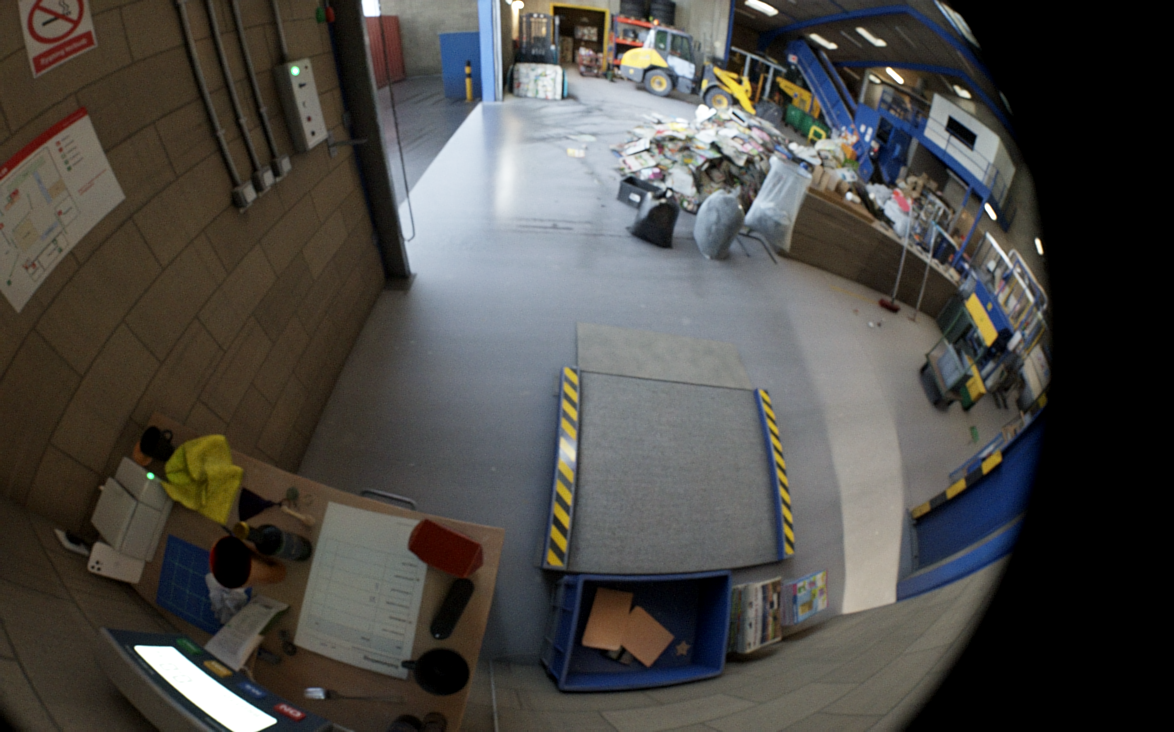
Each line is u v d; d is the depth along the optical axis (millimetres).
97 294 540
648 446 1485
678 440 1479
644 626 818
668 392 1664
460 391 1831
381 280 2365
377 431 1703
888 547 642
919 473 781
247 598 443
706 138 2993
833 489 1086
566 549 1192
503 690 635
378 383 1895
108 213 527
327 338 1768
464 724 401
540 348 1979
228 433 1088
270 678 341
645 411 1609
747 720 200
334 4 1058
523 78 6221
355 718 309
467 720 422
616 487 1378
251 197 1009
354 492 1493
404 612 448
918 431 983
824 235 2093
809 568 866
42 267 362
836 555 831
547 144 4239
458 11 8263
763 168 2603
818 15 4007
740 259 2463
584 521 1298
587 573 1178
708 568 1041
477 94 6590
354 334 2073
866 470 1054
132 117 498
